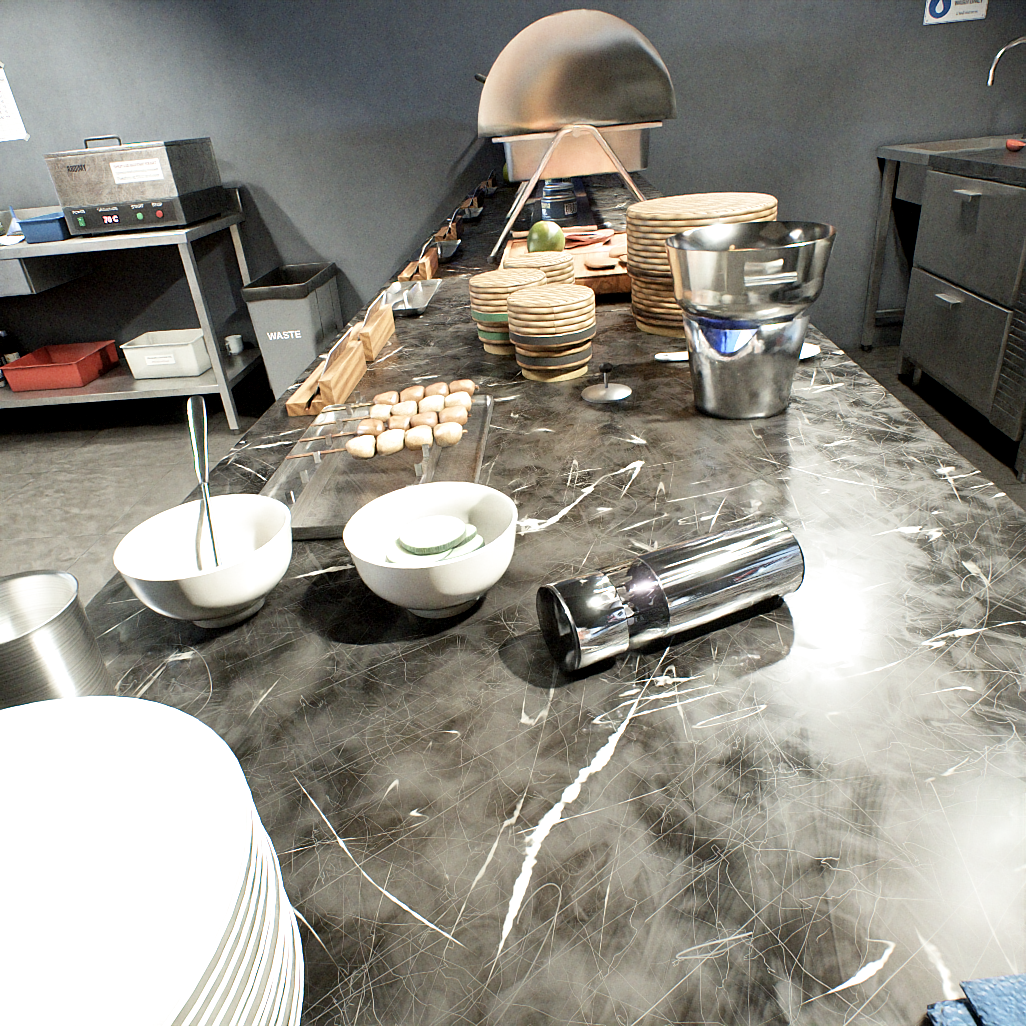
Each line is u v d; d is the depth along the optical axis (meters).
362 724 0.436
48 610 0.432
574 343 0.909
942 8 3.063
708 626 0.486
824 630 0.472
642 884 0.332
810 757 0.386
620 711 0.427
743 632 0.478
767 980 0.292
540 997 0.294
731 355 0.739
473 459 0.747
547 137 1.600
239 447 0.838
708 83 3.234
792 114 3.273
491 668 0.469
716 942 0.307
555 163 1.643
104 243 3.044
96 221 3.095
